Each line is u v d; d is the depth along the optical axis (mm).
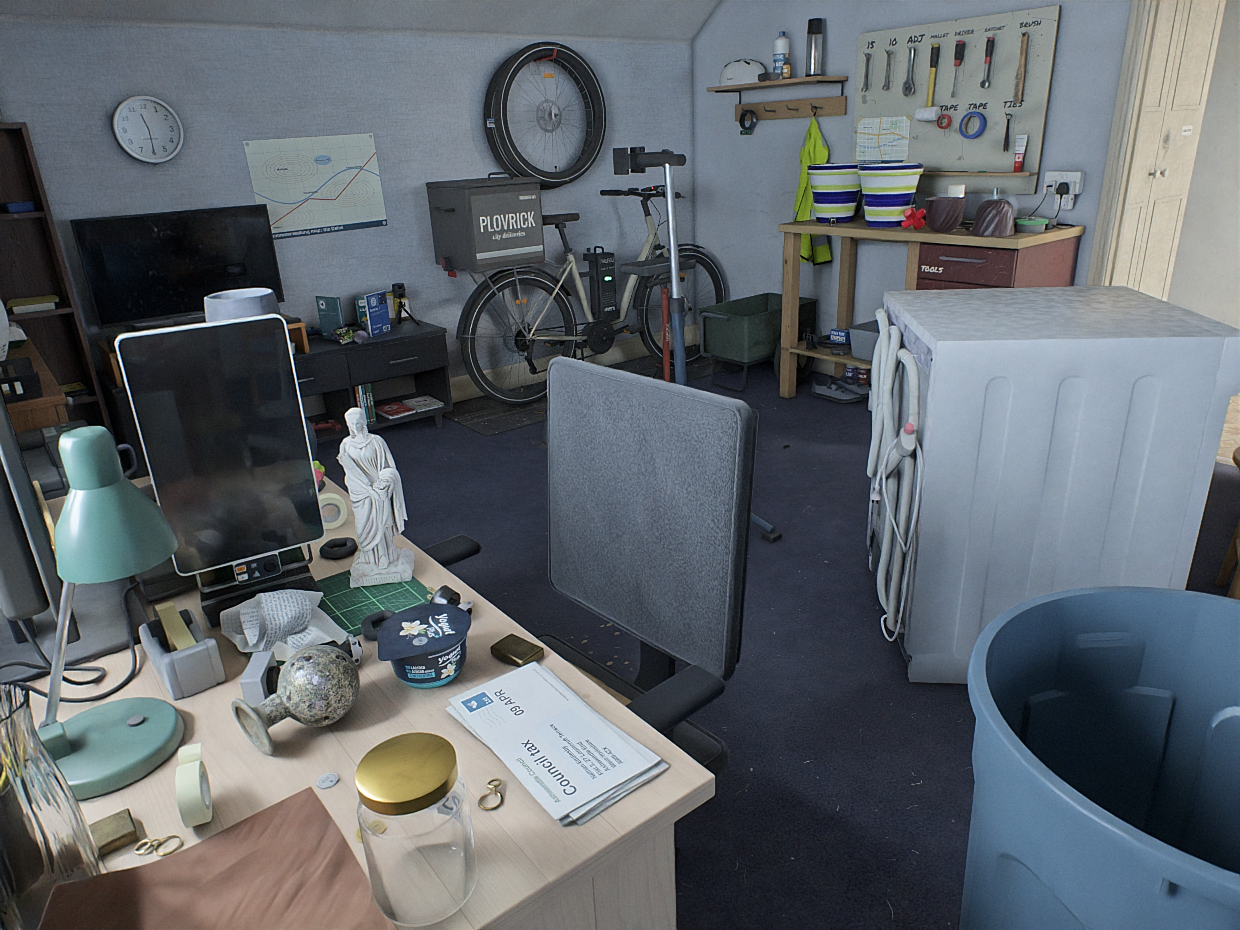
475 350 4147
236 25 3461
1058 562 1940
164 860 727
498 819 759
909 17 3842
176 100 3403
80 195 3289
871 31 4007
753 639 2310
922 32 3780
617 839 732
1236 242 4796
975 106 3678
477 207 3744
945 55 3725
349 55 3765
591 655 2273
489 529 3040
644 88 4788
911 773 1808
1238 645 1119
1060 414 1816
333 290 3997
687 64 4930
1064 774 1245
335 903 681
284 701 854
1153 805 1248
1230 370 1737
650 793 780
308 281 3914
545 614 2479
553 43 4198
